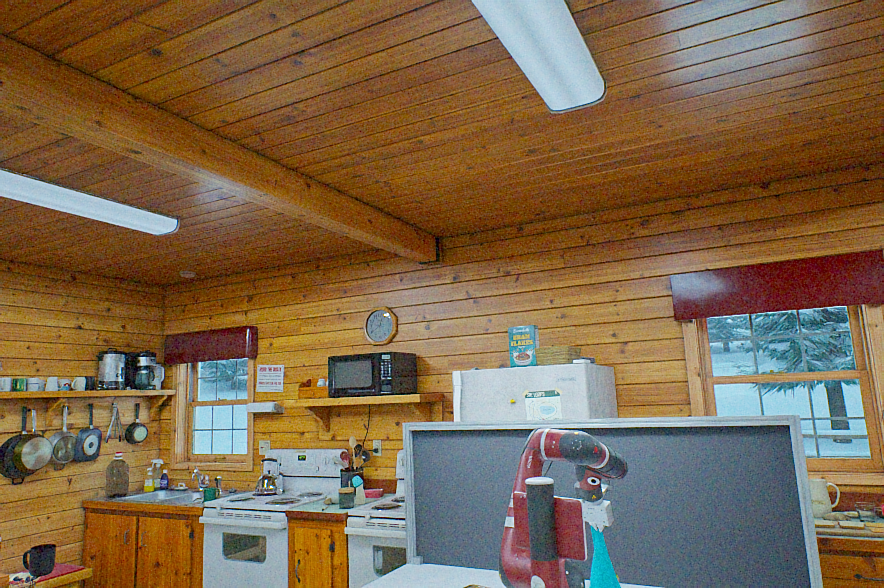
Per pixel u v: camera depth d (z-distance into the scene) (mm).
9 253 4308
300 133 2582
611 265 3833
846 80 2325
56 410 4685
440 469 3209
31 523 4455
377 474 4409
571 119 2559
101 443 4998
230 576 4014
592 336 3829
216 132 2538
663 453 2709
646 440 2749
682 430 2684
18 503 4392
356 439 4507
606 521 2328
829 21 1936
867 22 1951
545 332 3972
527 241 4112
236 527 4045
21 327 4545
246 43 1922
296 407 4825
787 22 1932
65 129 2064
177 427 5400
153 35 1859
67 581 4198
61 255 4436
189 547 4231
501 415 3217
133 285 5406
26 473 4393
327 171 3022
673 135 2767
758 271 3367
